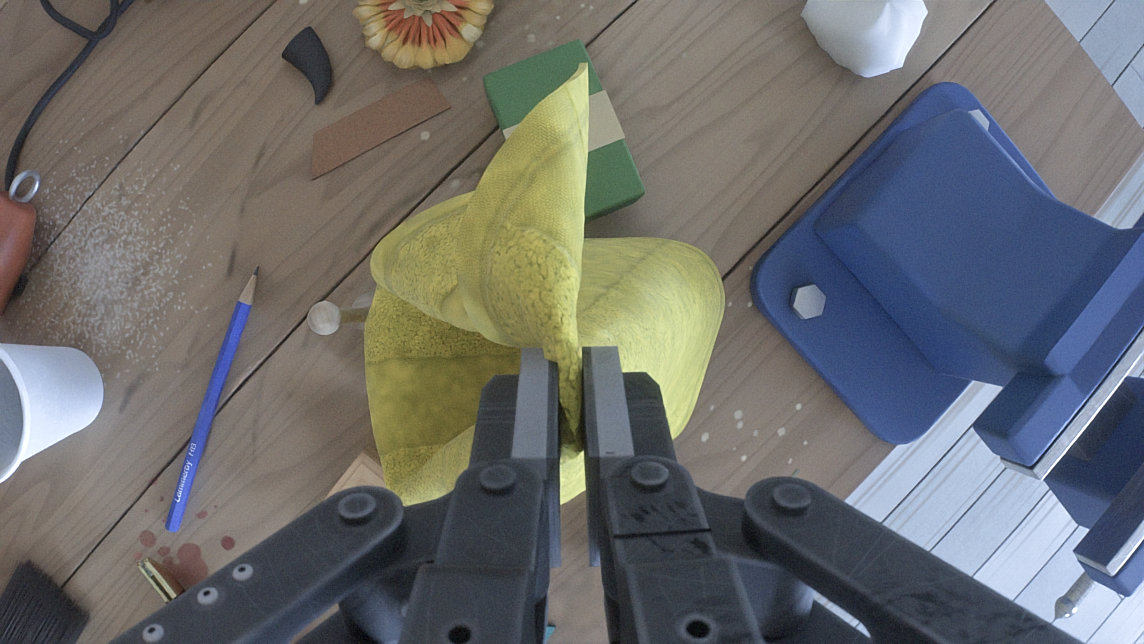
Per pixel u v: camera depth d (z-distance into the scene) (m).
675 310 0.244
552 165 0.145
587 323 0.178
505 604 0.073
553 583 0.376
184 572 0.365
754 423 0.379
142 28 0.356
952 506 1.323
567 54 0.333
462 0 0.353
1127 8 1.318
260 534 0.367
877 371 0.367
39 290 0.356
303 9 0.360
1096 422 0.325
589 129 0.335
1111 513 0.281
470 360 0.281
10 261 0.328
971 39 0.380
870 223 0.308
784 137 0.375
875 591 0.079
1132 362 0.260
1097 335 0.258
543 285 0.132
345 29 0.362
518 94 0.333
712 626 0.070
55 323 0.358
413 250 0.198
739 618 0.071
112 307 0.359
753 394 0.378
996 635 0.072
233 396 0.365
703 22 0.372
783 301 0.364
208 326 0.363
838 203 0.353
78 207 0.357
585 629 0.377
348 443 0.368
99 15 0.354
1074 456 0.337
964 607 0.076
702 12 0.371
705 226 0.375
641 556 0.086
